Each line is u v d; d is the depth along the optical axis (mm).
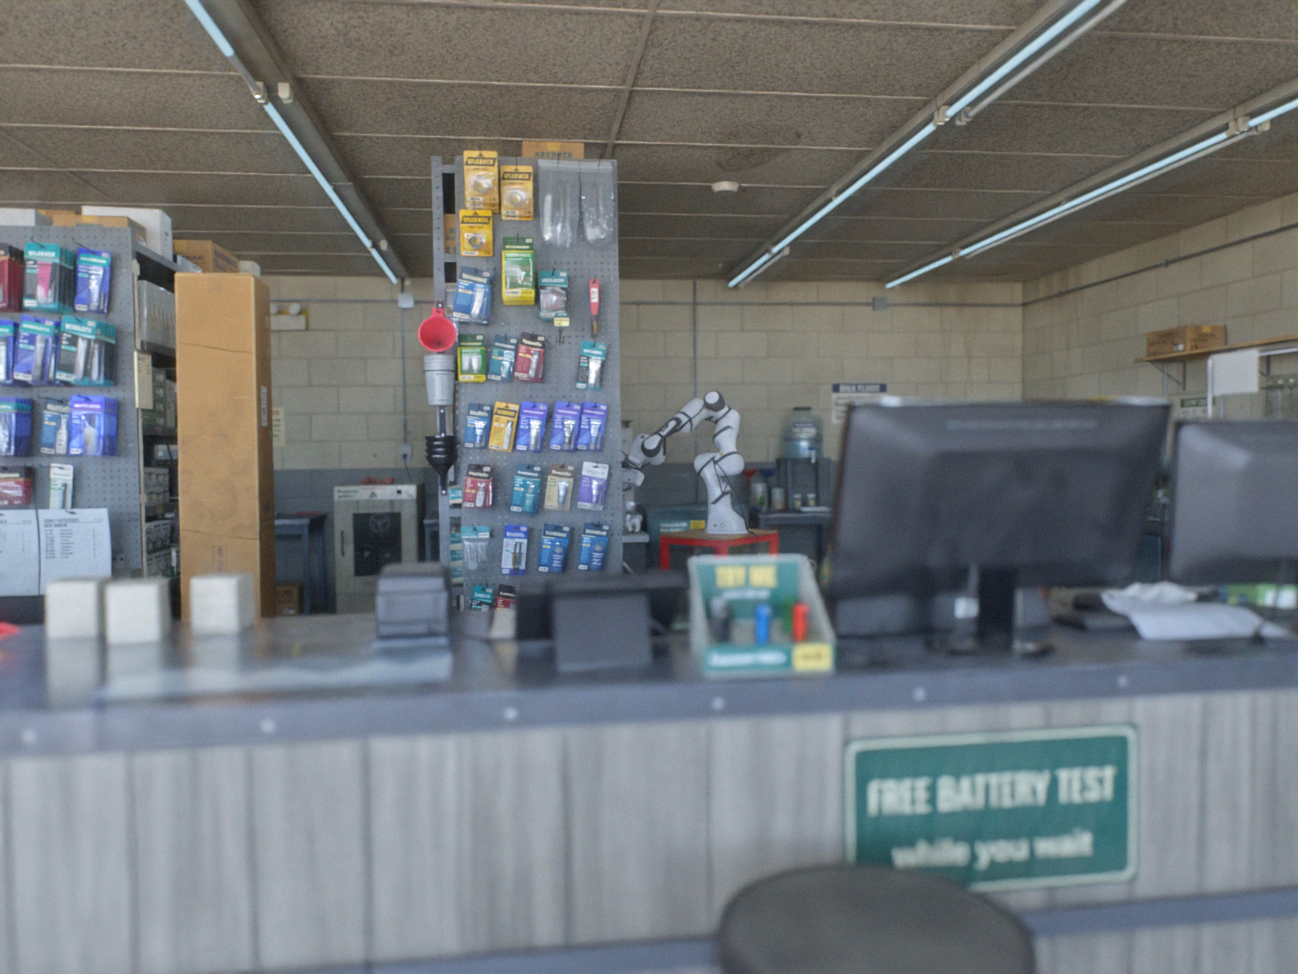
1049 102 3684
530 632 1612
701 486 7495
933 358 7713
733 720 1374
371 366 7136
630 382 7395
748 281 6981
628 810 1355
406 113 3706
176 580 3767
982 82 3259
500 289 3638
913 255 6607
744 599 1610
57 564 3231
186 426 3513
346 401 7120
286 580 7107
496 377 3629
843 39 3089
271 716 1286
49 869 1255
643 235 5887
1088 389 6922
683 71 3333
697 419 4878
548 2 2807
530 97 3558
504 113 3721
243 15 2738
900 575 1504
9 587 3210
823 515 6954
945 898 1142
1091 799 1446
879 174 4428
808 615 1562
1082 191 4776
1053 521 1538
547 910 1344
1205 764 1471
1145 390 6294
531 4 2818
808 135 4037
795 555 7614
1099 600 1888
